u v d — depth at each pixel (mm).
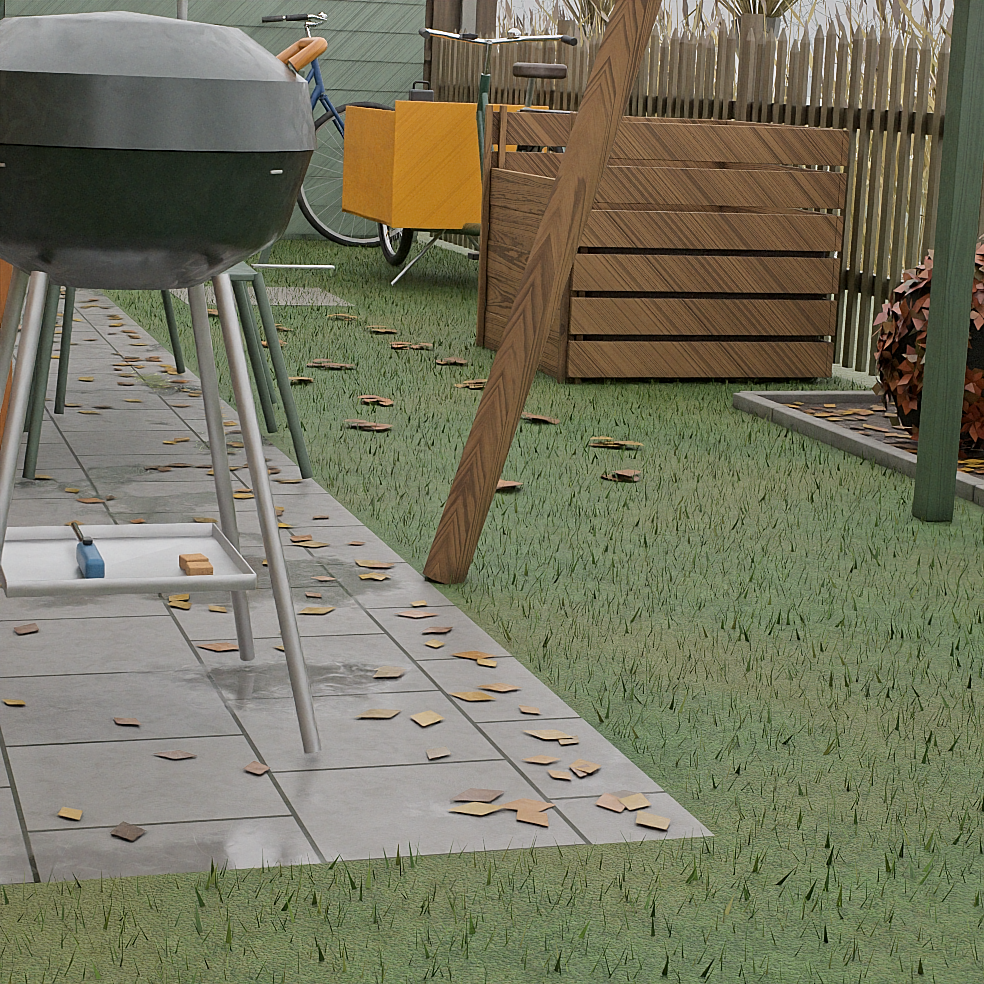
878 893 2238
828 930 2133
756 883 2251
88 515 3919
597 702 2881
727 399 5706
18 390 2470
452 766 2589
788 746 2725
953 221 4077
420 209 8046
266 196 2494
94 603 3289
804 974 2025
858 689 2998
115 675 2910
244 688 2875
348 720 2754
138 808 2397
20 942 2020
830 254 6332
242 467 4449
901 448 4969
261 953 2020
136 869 2216
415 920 2114
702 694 2940
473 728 2743
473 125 8042
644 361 5901
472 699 2861
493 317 6497
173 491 4170
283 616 2567
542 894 2196
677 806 2481
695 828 2410
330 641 3130
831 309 6038
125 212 2397
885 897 2227
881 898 2224
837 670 3091
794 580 3644
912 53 5825
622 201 5789
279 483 4296
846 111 6252
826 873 2289
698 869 2284
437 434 4958
